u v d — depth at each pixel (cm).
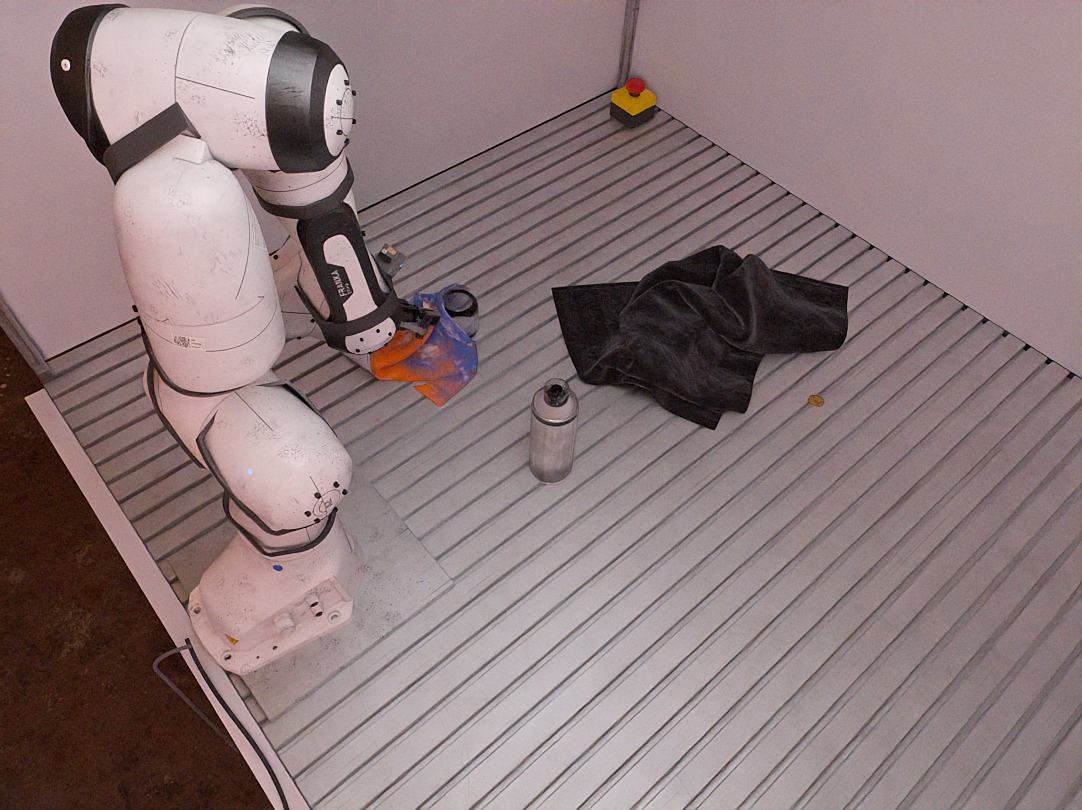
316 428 77.6
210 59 58.3
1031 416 131.8
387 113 144.3
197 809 173.6
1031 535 117.3
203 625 102.9
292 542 91.4
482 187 159.8
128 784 176.1
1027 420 131.3
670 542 114.6
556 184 161.2
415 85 144.5
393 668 102.6
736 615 109.7
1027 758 98.9
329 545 97.9
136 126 59.9
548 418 107.4
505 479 120.7
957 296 145.2
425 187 159.2
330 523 93.3
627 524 116.0
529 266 147.2
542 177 162.3
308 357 132.5
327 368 131.3
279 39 59.8
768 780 97.4
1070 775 97.9
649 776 96.1
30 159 109.7
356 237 85.0
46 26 101.2
